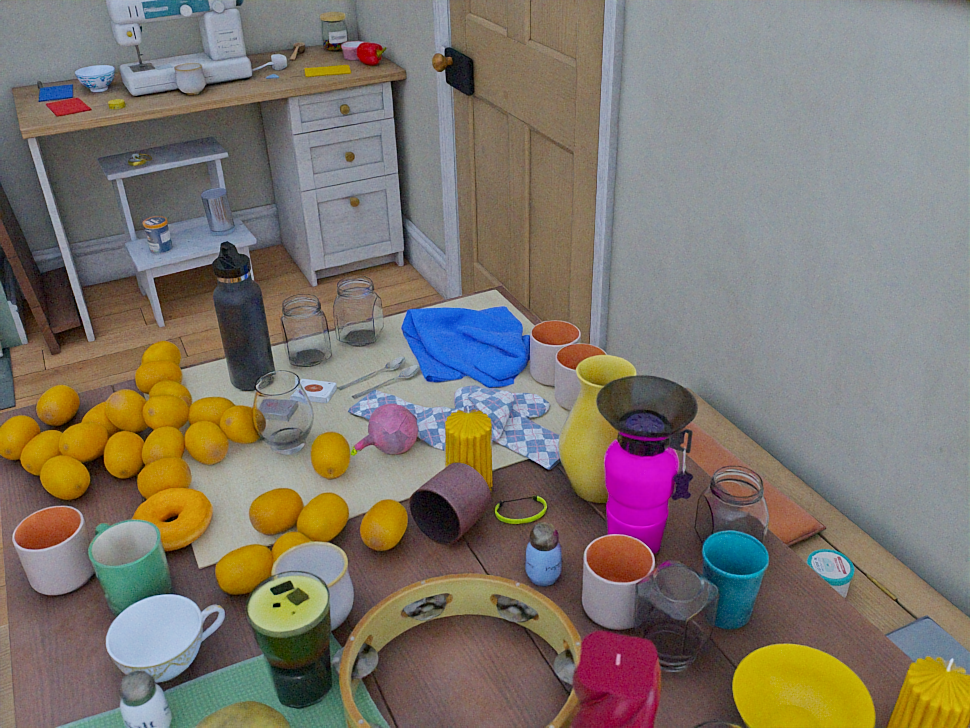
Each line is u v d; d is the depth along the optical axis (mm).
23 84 3036
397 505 1177
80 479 1254
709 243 1843
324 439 1281
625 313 2210
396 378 1495
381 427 1299
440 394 1464
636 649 790
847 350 1574
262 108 3370
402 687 1002
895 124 1365
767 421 1823
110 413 1328
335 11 3370
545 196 2447
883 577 1523
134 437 1313
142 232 3301
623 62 1949
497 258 2839
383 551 1177
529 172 2490
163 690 1006
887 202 1416
